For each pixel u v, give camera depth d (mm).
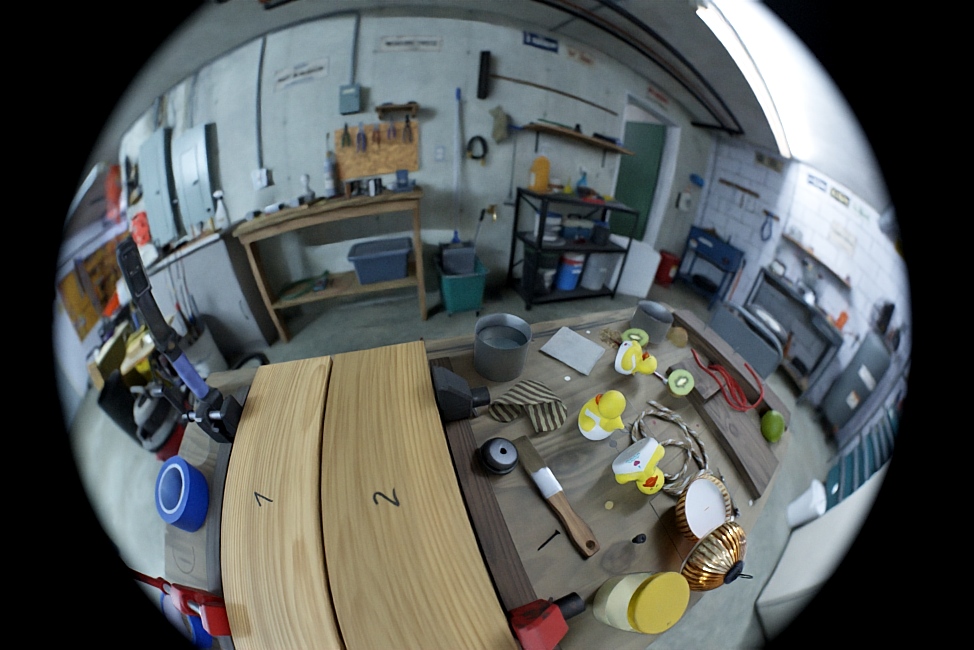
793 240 989
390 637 71
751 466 198
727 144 1437
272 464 177
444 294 1643
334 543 133
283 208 976
